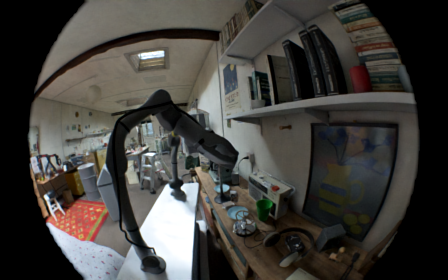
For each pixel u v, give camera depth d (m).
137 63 1.633
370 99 0.097
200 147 0.379
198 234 0.861
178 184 0.878
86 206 1.020
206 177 1.178
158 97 0.310
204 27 1.002
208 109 2.051
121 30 0.561
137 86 2.507
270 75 0.388
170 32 0.944
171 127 0.361
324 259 0.181
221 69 1.312
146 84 2.565
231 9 0.583
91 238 0.491
